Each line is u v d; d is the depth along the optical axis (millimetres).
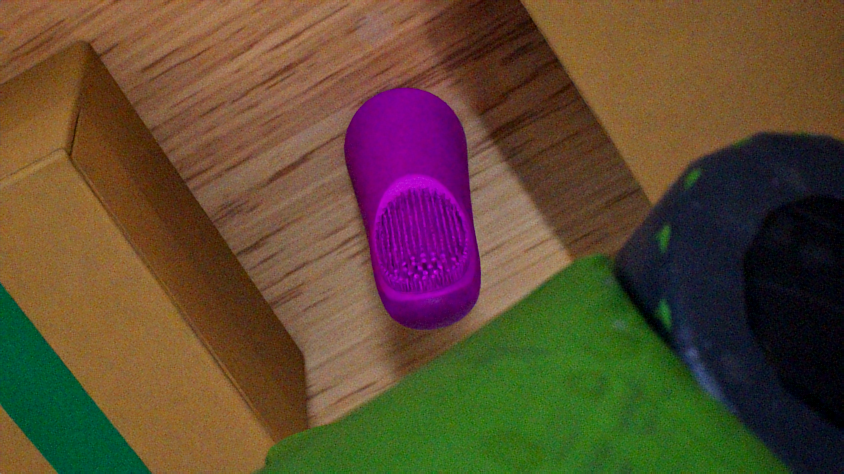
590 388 63
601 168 318
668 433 61
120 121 296
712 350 67
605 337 67
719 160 72
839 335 69
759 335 68
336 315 336
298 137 313
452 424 62
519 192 321
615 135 252
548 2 239
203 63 304
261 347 315
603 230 326
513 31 301
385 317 337
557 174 319
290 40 301
